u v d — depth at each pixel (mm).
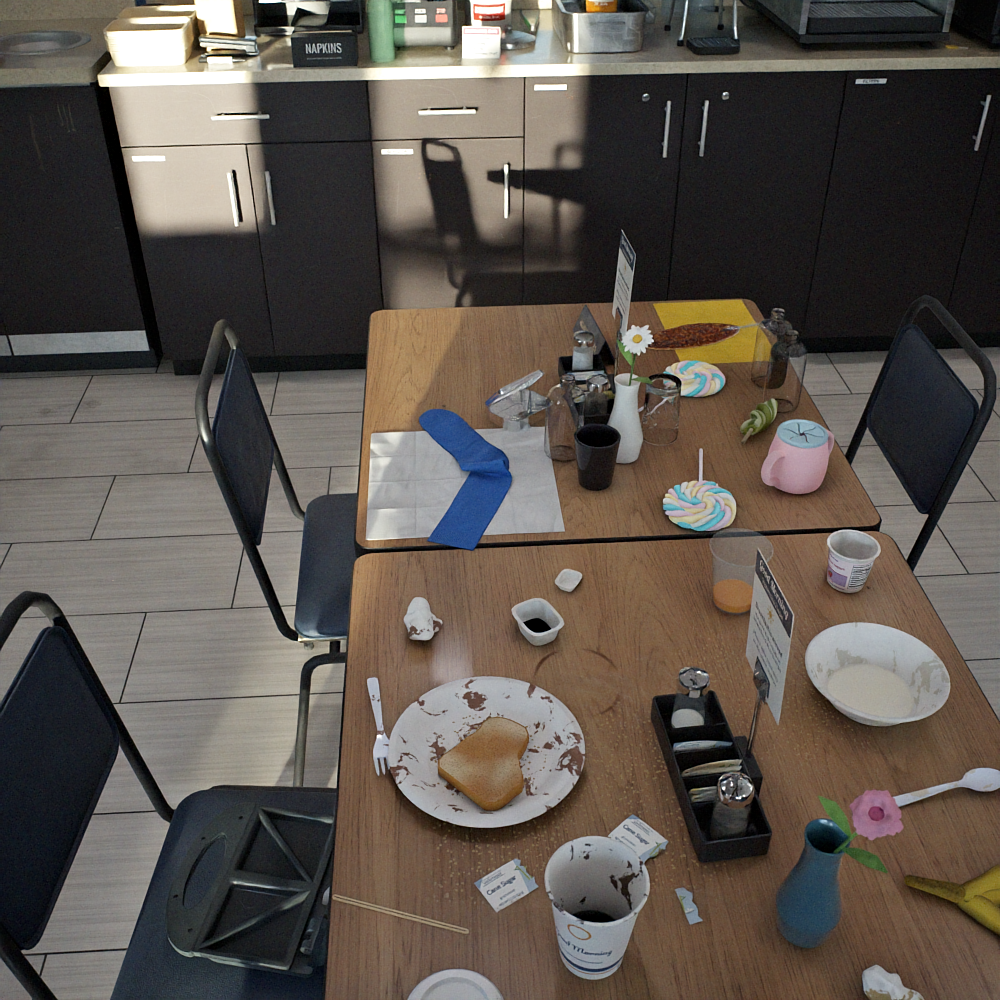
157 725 2253
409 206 3089
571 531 1549
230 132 2936
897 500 2891
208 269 3158
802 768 1198
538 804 1134
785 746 1224
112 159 3051
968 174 3143
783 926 1018
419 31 2948
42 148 2999
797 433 1601
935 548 2724
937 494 1800
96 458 3069
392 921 1047
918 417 1881
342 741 1232
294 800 1530
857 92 2985
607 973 995
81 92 2921
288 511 2861
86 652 2430
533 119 2970
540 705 1254
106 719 1417
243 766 2165
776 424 1781
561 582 1457
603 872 1012
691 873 1090
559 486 1639
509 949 1023
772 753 1216
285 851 1410
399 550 1521
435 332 2051
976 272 3327
